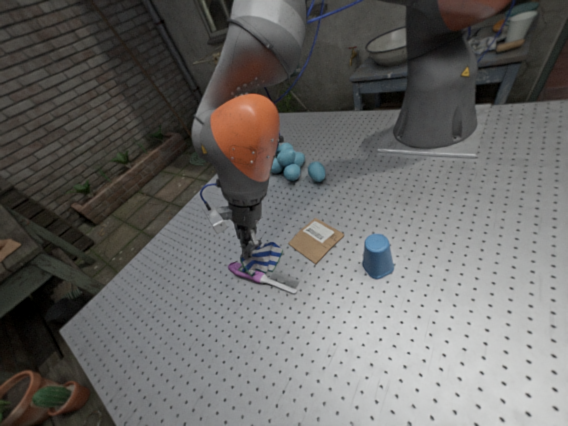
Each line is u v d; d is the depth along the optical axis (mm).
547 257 483
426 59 664
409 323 479
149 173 3060
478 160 692
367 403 420
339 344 494
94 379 618
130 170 2893
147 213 2574
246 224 533
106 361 641
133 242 2304
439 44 651
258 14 378
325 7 1902
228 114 394
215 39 2658
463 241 552
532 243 507
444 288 500
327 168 884
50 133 2510
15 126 2327
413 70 696
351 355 474
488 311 453
